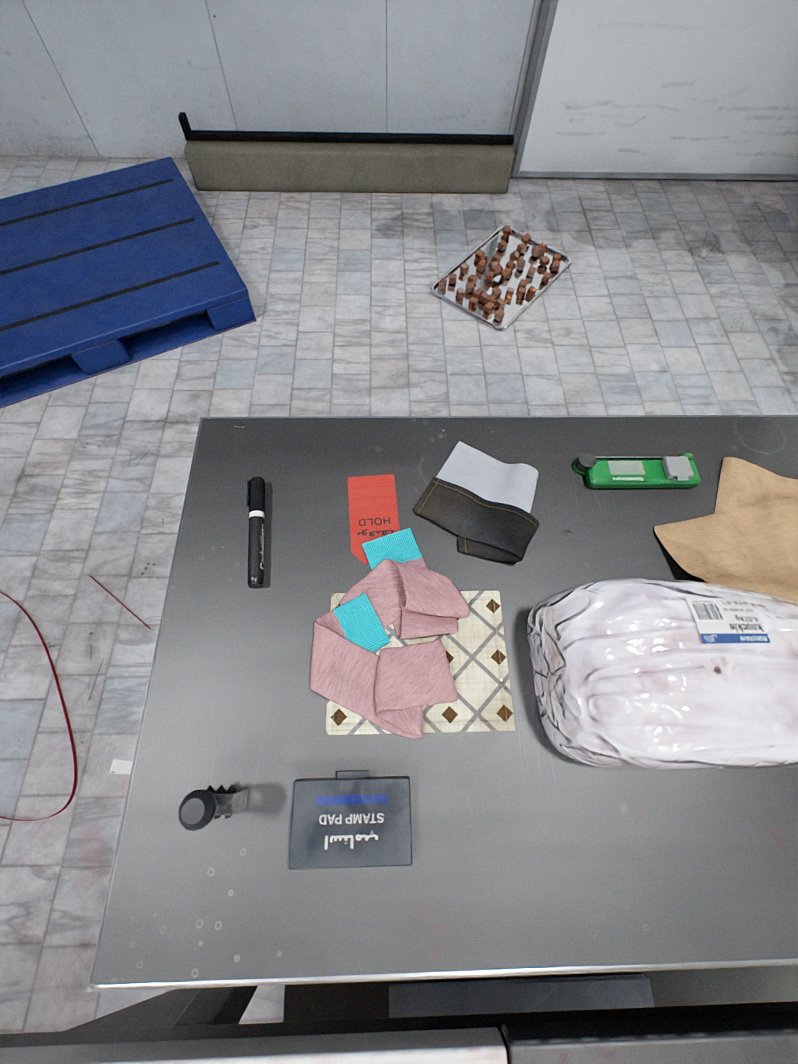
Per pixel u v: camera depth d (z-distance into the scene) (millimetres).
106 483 1538
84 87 2070
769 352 1855
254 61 2003
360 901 401
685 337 1880
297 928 393
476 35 1943
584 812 433
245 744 451
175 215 1901
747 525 559
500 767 447
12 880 1087
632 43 1867
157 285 1725
